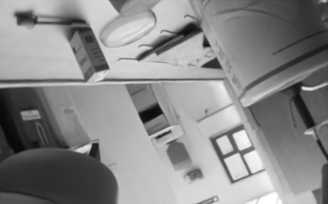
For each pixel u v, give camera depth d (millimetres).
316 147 1588
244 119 2861
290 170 1643
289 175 1646
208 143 4693
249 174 4470
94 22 505
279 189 2770
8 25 406
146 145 3160
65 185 164
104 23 524
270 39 344
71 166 177
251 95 384
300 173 1624
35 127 1944
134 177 2774
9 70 526
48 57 548
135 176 2792
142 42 683
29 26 408
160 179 3089
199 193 4787
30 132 1892
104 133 2714
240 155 4507
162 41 733
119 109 3060
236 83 463
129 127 3061
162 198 2971
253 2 349
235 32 366
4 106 1871
